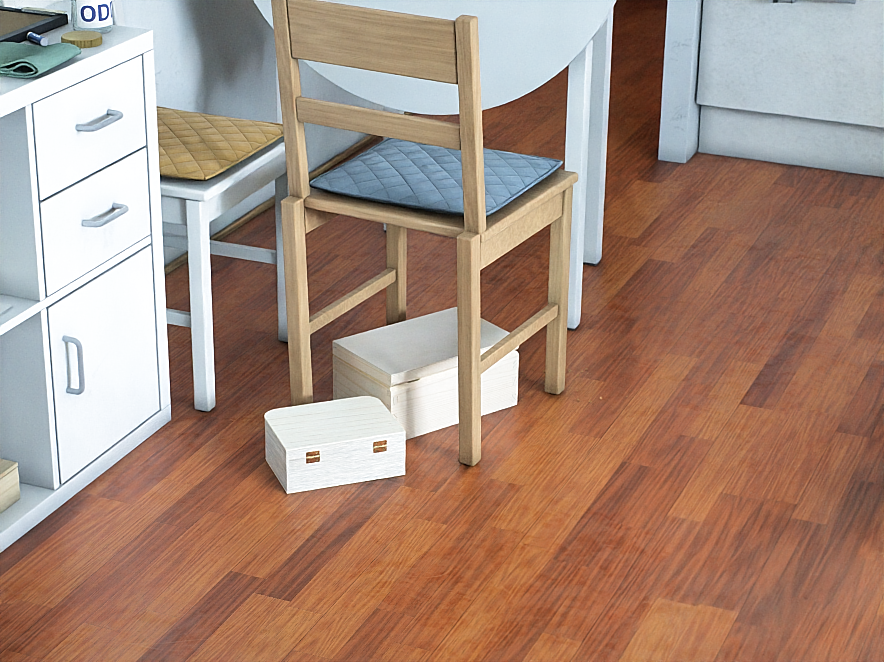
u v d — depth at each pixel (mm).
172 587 3056
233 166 3598
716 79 5027
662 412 3675
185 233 4378
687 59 4986
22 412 3245
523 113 5501
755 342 3993
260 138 3679
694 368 3867
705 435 3585
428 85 3904
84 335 3283
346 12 3206
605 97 4234
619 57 6084
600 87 4221
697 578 3102
